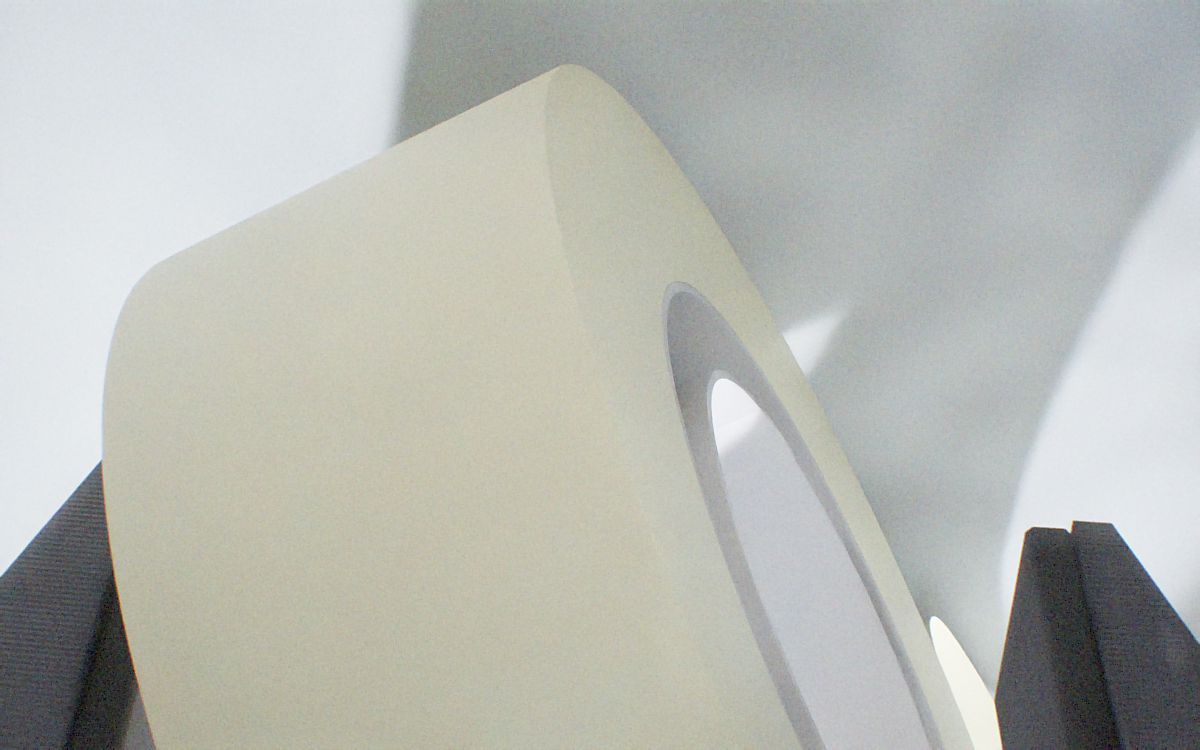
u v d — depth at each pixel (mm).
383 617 94
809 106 133
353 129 131
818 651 130
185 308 107
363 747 93
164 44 127
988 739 159
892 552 151
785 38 130
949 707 139
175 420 102
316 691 94
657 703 91
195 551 98
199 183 132
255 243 109
